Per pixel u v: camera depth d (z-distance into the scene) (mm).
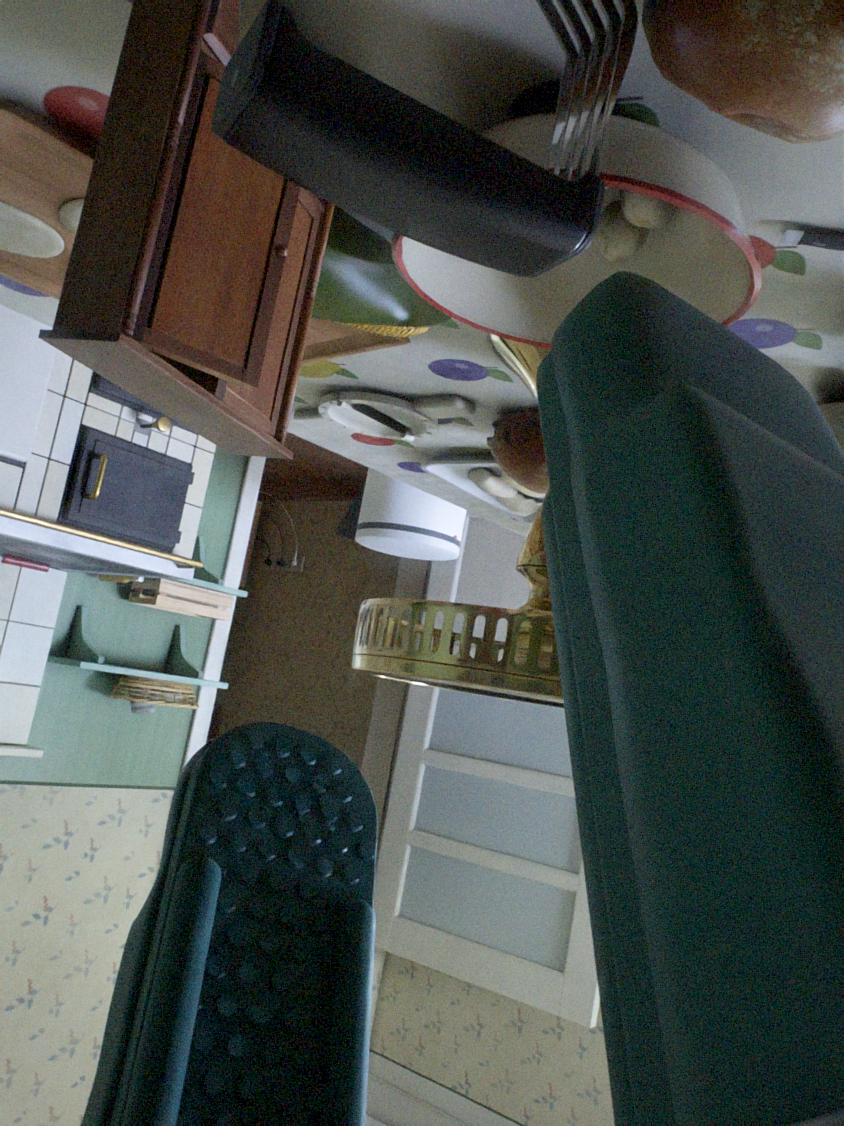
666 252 488
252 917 116
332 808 132
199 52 326
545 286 522
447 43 382
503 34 372
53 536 1909
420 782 3698
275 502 4849
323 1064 109
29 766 2595
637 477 59
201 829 119
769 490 56
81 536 1895
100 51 424
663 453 58
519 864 3365
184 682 2739
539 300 523
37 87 460
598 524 60
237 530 3088
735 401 74
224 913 114
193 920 109
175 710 2958
